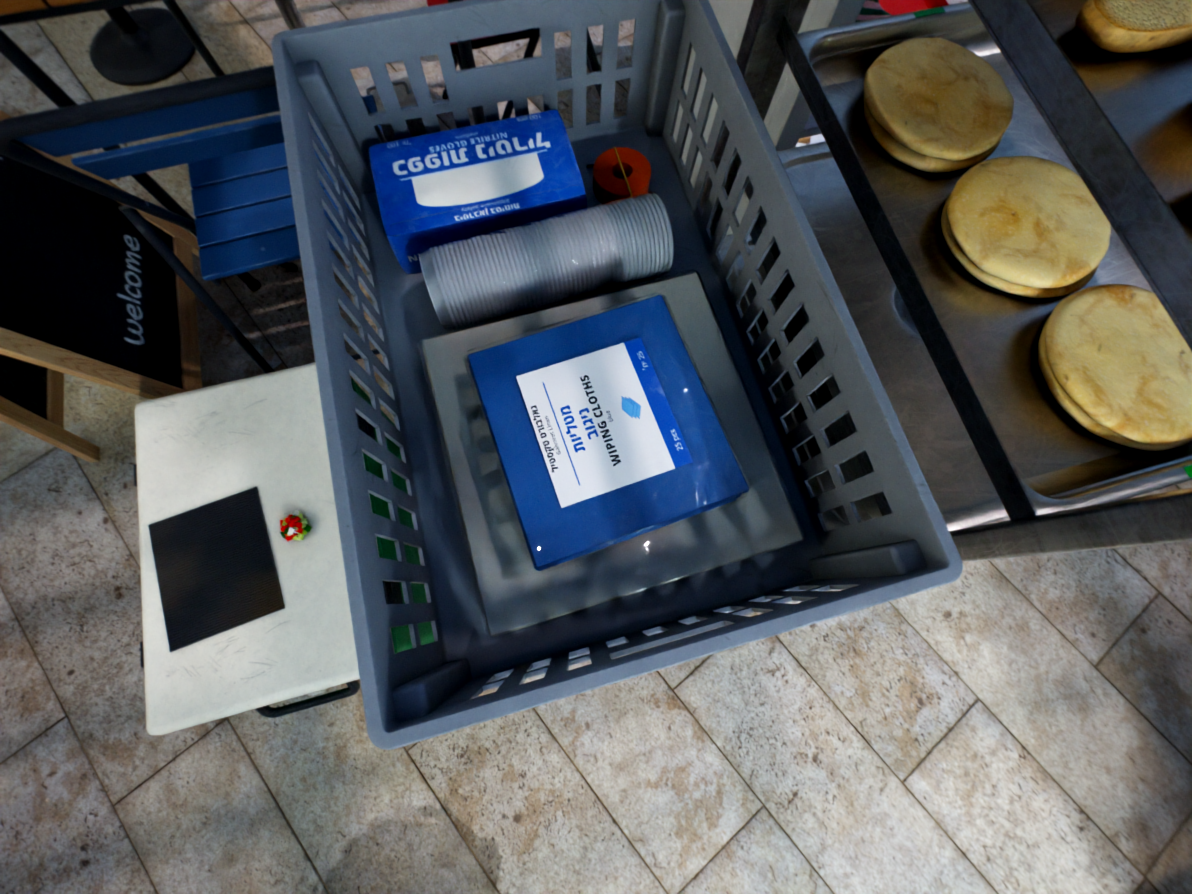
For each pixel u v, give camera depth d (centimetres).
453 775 112.4
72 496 127.0
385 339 55.5
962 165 53.3
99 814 109.0
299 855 107.8
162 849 107.5
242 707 77.6
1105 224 49.5
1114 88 34.2
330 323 40.2
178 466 87.1
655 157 64.3
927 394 61.3
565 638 48.7
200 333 139.6
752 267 51.2
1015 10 31.5
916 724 117.1
